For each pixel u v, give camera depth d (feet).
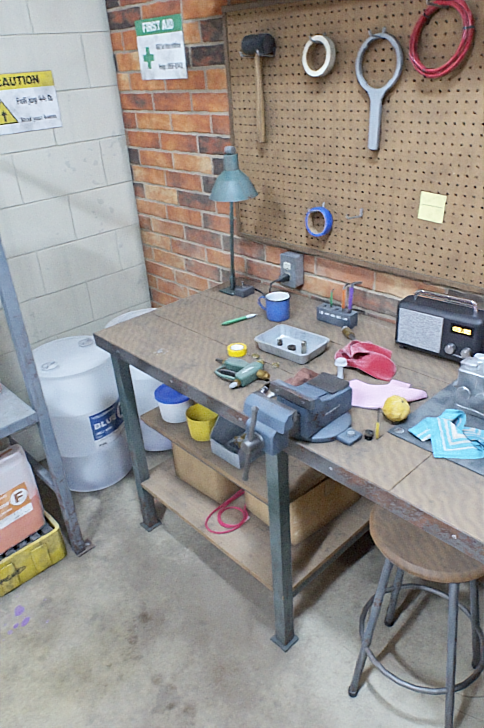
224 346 5.947
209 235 7.955
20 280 8.132
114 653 6.187
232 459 5.993
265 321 6.430
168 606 6.669
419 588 5.814
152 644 6.251
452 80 4.700
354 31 5.168
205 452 6.262
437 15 4.599
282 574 5.575
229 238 7.662
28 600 6.881
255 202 6.920
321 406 4.209
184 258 8.608
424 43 4.754
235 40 6.214
